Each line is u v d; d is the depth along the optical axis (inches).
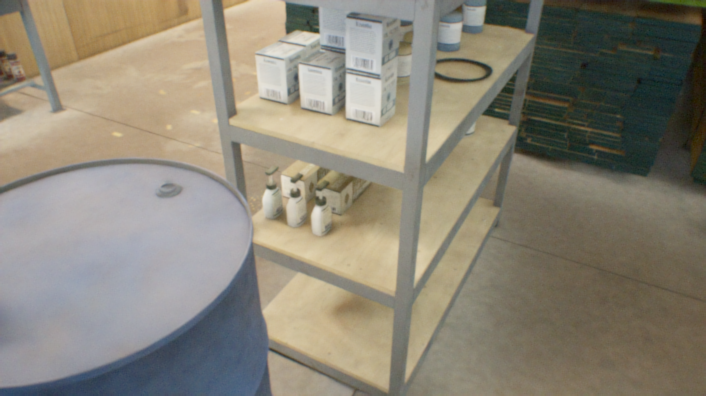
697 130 119.58
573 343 79.33
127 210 38.94
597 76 106.80
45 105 148.97
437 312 78.02
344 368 69.71
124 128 137.38
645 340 79.86
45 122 140.09
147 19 198.06
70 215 38.40
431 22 40.74
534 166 122.23
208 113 145.06
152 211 38.85
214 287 32.30
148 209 39.05
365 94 54.01
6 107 147.77
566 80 110.13
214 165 122.04
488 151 83.54
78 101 151.32
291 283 82.98
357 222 67.95
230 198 40.29
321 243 64.40
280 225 67.36
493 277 91.21
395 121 56.56
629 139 109.72
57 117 142.62
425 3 40.24
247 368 37.40
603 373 74.89
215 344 32.47
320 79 55.74
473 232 93.92
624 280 90.72
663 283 90.14
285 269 92.69
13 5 127.38
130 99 152.61
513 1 108.62
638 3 107.73
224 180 41.50
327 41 58.89
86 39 178.38
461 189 74.45
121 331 29.40
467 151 83.52
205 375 32.57
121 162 44.42
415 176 48.63
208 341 31.76
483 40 79.44
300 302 79.59
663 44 99.12
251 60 179.78
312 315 77.43
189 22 216.51
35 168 120.62
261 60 58.35
